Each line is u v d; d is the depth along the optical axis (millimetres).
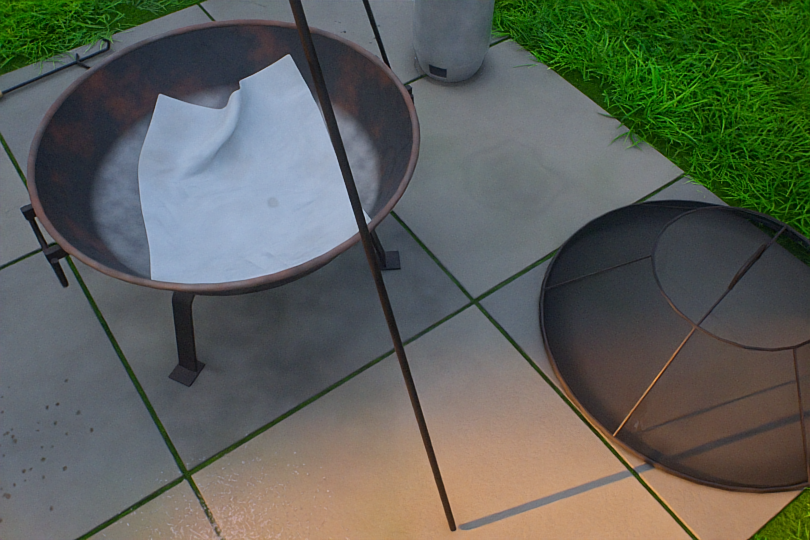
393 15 1981
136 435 1253
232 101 1341
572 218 1550
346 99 1352
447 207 1567
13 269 1464
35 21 1924
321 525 1163
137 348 1356
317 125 1373
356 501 1186
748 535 1156
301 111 1388
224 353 1350
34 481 1204
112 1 2019
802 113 1731
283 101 1396
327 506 1181
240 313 1403
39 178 1135
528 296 1429
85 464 1222
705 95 1745
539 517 1172
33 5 1964
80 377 1319
